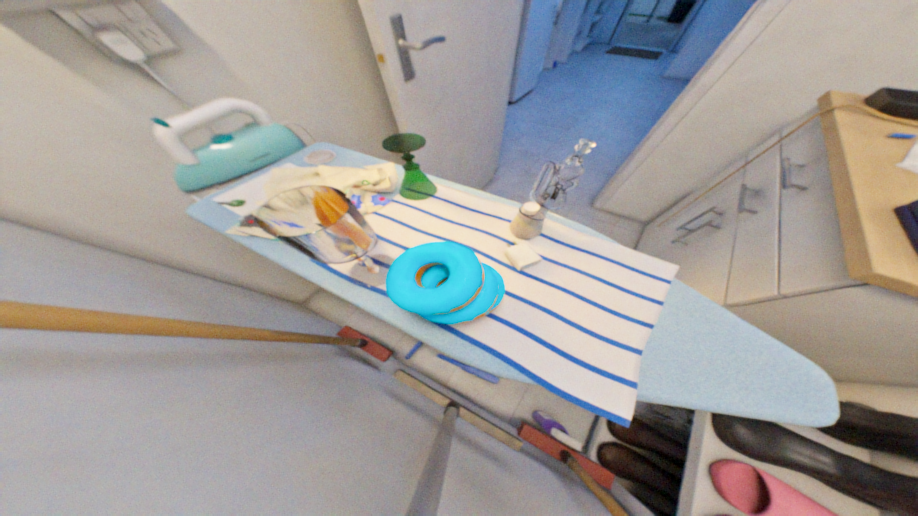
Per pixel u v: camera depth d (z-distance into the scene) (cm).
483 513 30.9
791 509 42.3
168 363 28.3
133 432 18.6
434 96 81.3
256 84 60.8
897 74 67.0
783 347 30.2
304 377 42.9
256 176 51.3
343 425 34.3
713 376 28.4
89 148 46.8
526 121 228.4
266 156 54.0
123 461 16.4
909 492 37.4
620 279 35.9
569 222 42.9
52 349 22.2
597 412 26.3
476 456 47.3
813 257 44.8
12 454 14.0
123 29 42.1
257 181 50.3
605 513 52.5
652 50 340.8
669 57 326.4
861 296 38.9
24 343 21.3
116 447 17.0
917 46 62.3
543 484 50.7
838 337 48.8
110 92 45.1
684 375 28.5
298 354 52.2
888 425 42.8
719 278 62.7
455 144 109.4
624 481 76.1
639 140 207.5
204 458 19.5
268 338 38.7
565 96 259.1
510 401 96.8
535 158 193.5
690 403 27.0
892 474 39.6
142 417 20.2
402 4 55.9
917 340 41.2
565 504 46.5
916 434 40.3
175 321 26.5
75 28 38.9
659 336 31.2
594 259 38.1
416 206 45.4
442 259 22.8
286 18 58.3
